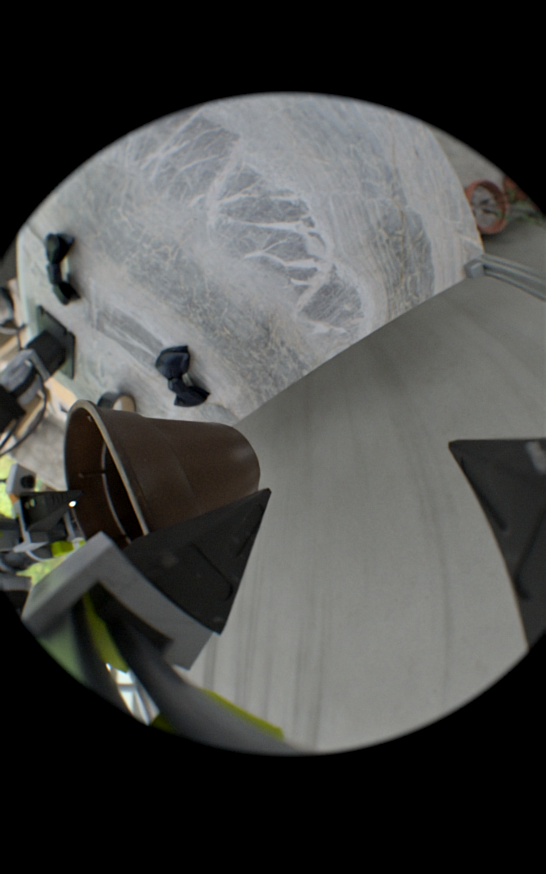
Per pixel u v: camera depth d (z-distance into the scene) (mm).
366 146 57
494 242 300
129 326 225
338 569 301
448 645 106
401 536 261
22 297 116
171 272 171
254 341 256
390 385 443
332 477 434
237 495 152
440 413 315
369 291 186
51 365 208
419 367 400
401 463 332
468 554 170
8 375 115
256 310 219
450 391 315
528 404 178
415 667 110
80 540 127
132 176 63
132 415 97
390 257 149
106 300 183
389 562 249
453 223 95
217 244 151
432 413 328
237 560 53
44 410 194
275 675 206
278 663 226
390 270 161
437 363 364
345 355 649
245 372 302
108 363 281
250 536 63
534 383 175
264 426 797
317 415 591
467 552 172
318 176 91
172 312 216
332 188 100
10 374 119
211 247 153
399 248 138
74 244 99
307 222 132
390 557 253
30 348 156
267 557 429
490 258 98
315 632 241
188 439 125
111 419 76
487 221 253
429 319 435
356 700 109
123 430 76
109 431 64
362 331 230
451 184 61
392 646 154
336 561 314
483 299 308
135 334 238
